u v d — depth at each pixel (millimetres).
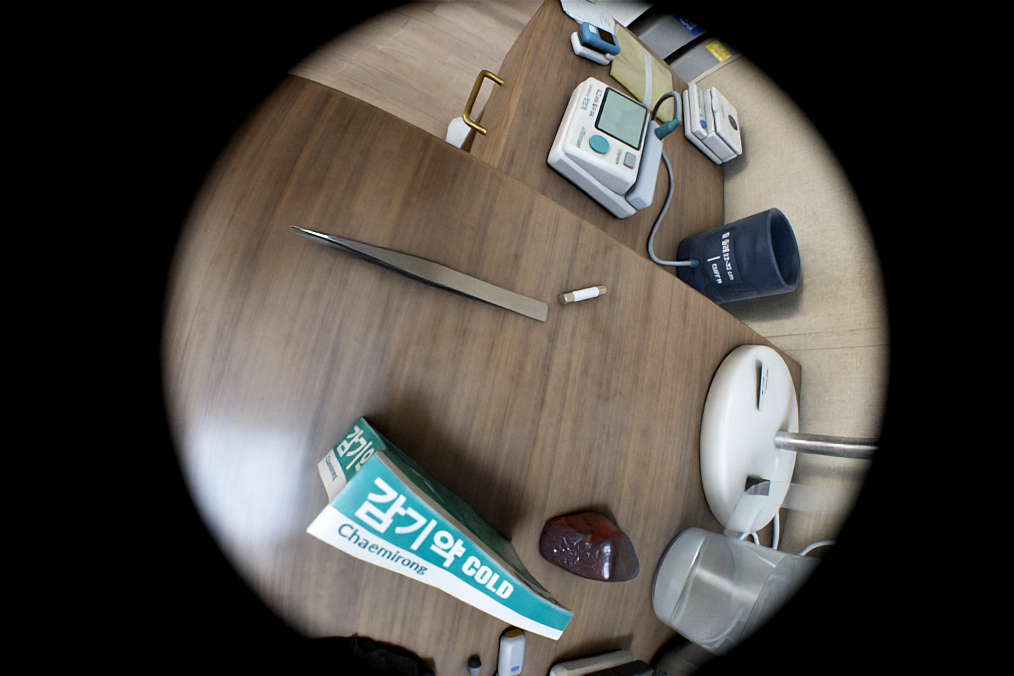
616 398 195
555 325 176
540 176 325
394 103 849
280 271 113
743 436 229
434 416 140
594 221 359
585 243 190
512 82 364
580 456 179
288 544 108
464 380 148
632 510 198
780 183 442
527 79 326
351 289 126
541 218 175
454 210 150
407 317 137
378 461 74
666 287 227
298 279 116
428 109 901
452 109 940
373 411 128
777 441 244
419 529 79
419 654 127
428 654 129
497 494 152
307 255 118
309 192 119
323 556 113
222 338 102
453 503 111
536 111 329
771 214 334
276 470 108
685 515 226
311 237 116
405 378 135
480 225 156
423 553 80
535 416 166
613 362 196
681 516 223
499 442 155
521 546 157
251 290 108
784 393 269
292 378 114
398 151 138
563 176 335
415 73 883
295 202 116
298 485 112
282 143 113
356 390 125
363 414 126
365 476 73
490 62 1020
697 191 479
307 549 111
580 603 174
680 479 224
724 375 243
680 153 465
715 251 380
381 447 98
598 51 367
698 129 453
